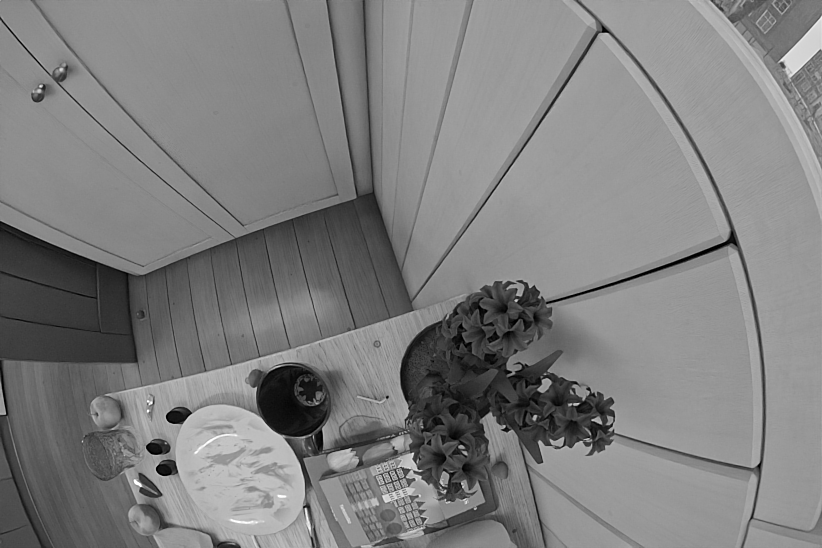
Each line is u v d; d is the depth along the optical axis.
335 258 1.218
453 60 0.261
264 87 0.568
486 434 0.381
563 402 0.166
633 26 0.082
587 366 0.203
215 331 1.113
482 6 0.177
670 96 0.083
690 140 0.084
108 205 0.647
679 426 0.108
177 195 0.768
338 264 1.196
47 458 0.817
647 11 0.070
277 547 0.322
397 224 0.921
